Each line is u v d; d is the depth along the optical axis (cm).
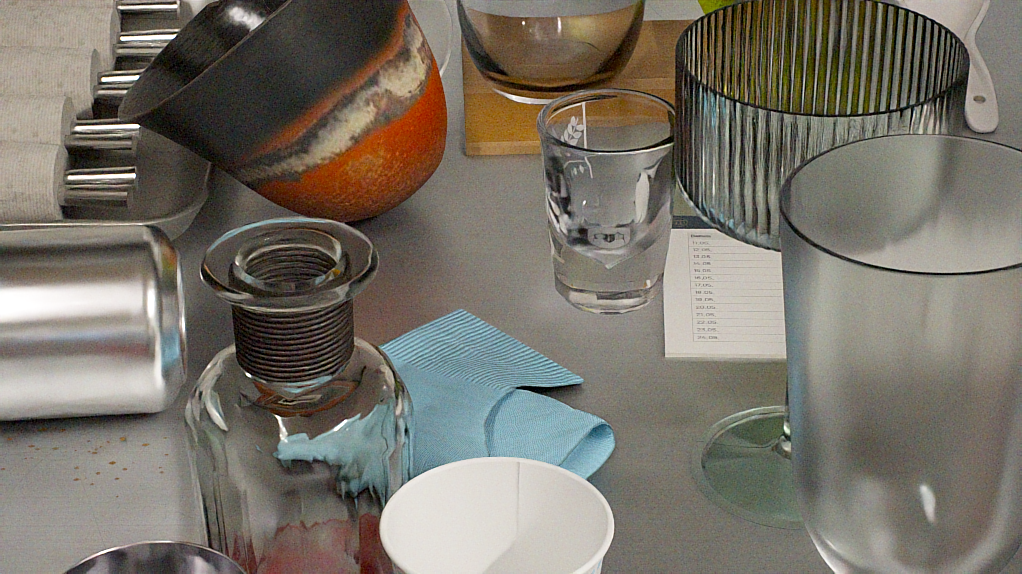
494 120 104.4
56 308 81.2
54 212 93.9
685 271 93.5
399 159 93.4
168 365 82.4
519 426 82.9
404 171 93.9
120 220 92.6
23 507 80.7
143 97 97.1
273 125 91.0
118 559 72.1
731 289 92.3
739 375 87.3
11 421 85.2
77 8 105.9
